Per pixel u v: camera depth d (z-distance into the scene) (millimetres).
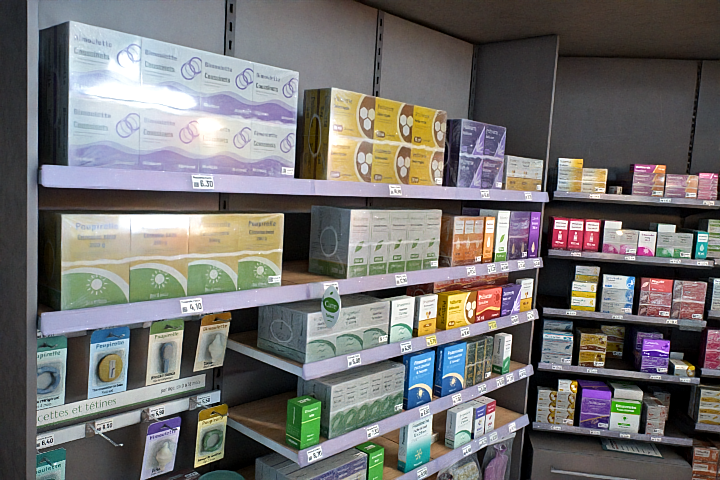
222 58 1291
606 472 2457
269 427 1722
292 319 1595
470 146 2000
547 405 2527
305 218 1998
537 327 2848
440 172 1903
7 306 1135
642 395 2512
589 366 2488
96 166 1122
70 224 1099
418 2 2059
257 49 1788
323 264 1706
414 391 1926
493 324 2198
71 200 1451
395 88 2249
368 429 1753
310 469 1679
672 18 2078
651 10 2002
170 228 1246
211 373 1797
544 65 2394
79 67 1080
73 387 1505
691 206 2362
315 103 1564
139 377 1631
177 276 1270
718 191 2406
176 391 1716
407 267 1829
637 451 2521
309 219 2011
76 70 1077
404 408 1916
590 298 2461
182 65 1225
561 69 2728
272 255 1450
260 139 1387
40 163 1174
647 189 2394
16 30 1052
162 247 1237
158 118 1200
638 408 2474
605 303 2456
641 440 2468
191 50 1236
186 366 1732
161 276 1243
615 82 2700
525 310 2417
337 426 1684
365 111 1621
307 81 1939
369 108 1632
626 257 2408
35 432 1100
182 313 1261
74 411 1511
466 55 2551
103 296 1159
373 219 1695
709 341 2411
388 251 1757
